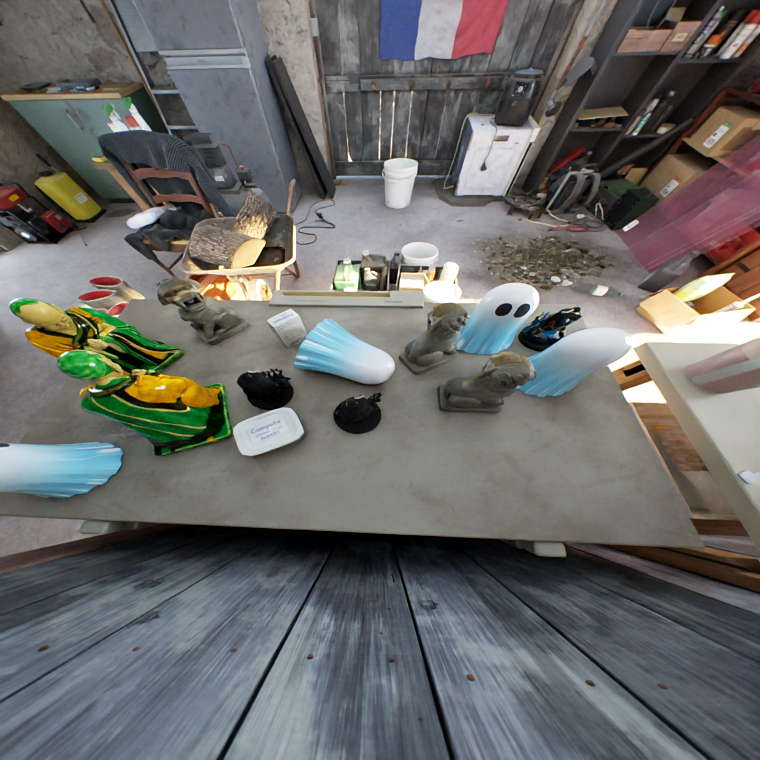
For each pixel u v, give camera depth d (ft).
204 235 4.518
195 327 2.114
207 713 0.589
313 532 2.422
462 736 0.561
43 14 6.137
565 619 1.054
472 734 0.567
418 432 1.750
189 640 0.836
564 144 8.003
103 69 6.947
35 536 3.801
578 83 6.704
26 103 6.721
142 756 0.496
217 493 1.571
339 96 7.909
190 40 5.146
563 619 1.053
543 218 8.182
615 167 7.701
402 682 0.701
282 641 0.869
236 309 2.422
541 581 1.446
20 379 5.299
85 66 6.916
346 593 1.212
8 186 7.100
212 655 0.773
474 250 7.339
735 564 1.413
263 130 6.463
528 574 1.547
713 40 5.760
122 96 6.540
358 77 7.462
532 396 1.877
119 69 6.938
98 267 7.281
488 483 1.570
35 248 7.859
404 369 2.025
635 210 7.113
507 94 6.848
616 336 1.354
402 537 2.371
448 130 8.586
